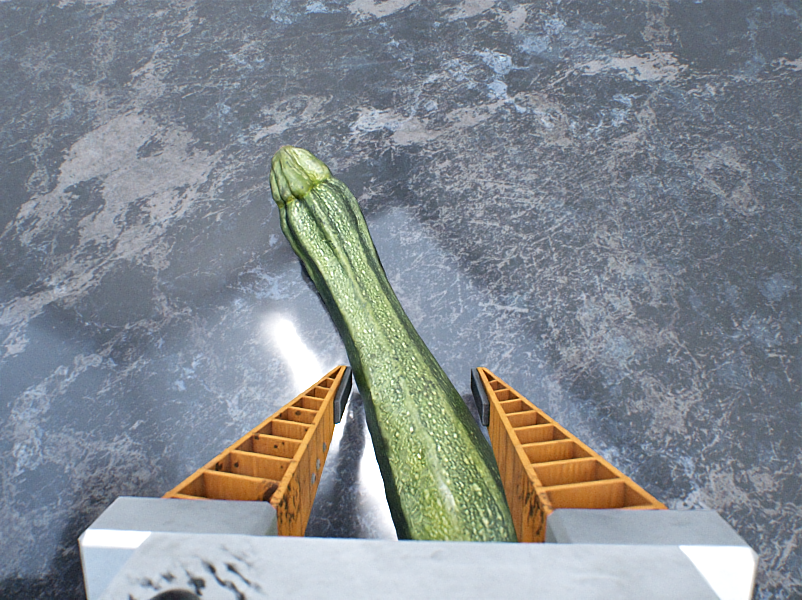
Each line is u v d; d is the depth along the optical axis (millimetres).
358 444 192
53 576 176
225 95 270
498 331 208
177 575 60
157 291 222
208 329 214
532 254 222
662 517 80
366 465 188
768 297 210
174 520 80
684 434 188
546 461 117
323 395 158
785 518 175
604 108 256
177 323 215
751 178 235
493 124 254
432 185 240
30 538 182
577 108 257
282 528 93
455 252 224
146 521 79
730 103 254
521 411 148
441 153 248
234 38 289
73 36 296
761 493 178
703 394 194
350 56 278
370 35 285
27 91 278
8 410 202
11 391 205
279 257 227
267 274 223
